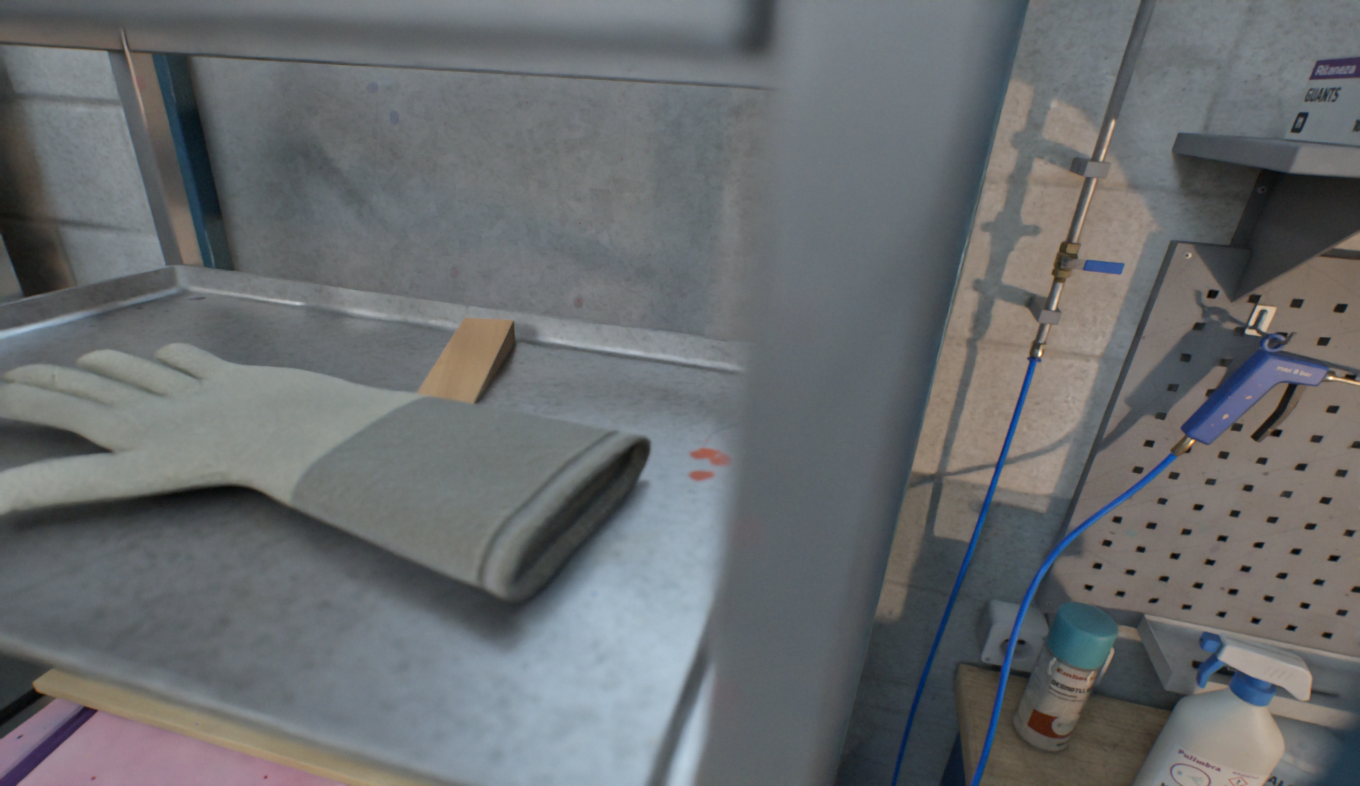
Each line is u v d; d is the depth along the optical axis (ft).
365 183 2.311
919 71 0.230
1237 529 2.715
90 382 1.337
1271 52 2.145
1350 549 2.634
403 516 0.973
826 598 0.331
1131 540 2.848
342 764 1.711
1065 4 2.230
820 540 0.318
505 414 1.230
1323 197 2.004
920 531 3.174
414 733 0.754
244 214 2.495
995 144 2.447
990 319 2.701
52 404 1.251
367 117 2.209
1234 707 2.367
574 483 1.018
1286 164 1.641
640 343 1.827
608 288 2.237
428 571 1.000
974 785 2.682
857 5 0.227
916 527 3.170
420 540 0.947
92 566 0.970
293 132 2.303
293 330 1.880
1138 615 2.981
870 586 0.329
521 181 2.163
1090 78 2.294
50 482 1.041
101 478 1.061
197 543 1.029
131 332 1.801
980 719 3.023
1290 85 2.166
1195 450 2.632
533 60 1.648
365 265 2.449
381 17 0.271
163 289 2.104
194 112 2.352
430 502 0.984
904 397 0.280
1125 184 2.401
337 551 1.030
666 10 0.243
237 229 2.531
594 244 2.186
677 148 1.994
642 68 1.590
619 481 1.220
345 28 0.279
